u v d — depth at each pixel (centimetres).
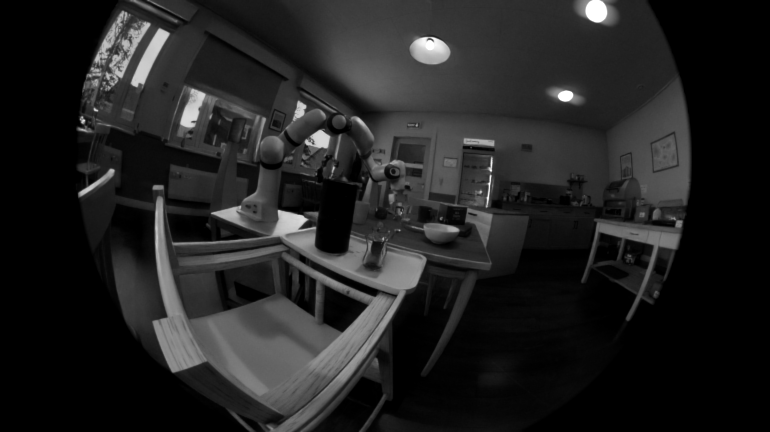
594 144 200.1
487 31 140.5
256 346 14.7
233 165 133.4
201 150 151.7
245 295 50.1
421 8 136.2
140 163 61.0
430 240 65.3
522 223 156.5
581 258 131.0
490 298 106.4
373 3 138.2
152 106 70.2
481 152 265.5
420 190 374.8
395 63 242.6
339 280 128.9
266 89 219.8
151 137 74.8
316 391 5.3
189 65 104.9
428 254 50.6
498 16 115.0
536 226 209.2
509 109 288.7
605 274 44.1
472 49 176.6
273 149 63.8
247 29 161.4
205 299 43.3
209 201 148.7
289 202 274.5
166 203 93.9
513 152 296.9
